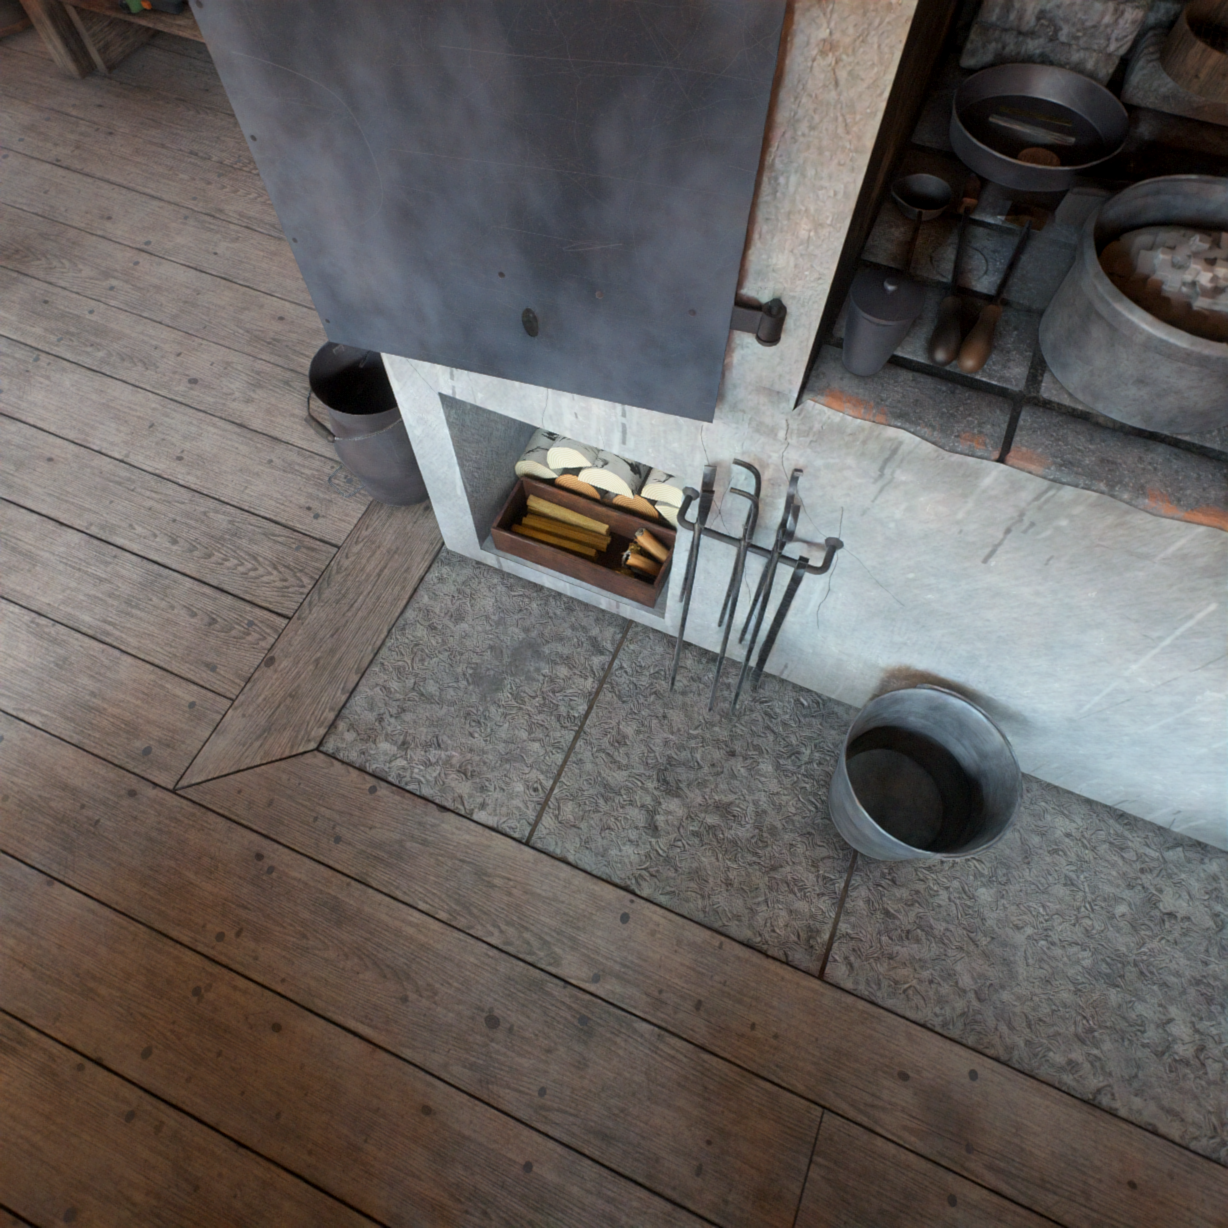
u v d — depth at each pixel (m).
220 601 1.789
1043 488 0.985
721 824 1.564
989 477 1.002
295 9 0.740
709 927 1.490
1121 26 1.199
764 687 1.695
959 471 1.013
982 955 1.458
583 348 1.013
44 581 1.813
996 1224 1.281
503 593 1.798
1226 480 0.955
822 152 0.749
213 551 1.848
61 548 1.852
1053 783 1.598
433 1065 1.380
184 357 2.118
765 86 0.686
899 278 0.955
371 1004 1.423
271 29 0.763
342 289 1.039
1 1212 1.292
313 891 1.509
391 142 0.832
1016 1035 1.400
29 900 1.505
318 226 0.958
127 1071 1.379
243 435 2.001
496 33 0.709
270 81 0.810
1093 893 1.509
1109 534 0.995
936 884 1.517
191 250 2.304
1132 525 0.974
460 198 0.868
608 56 0.700
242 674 1.710
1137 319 0.880
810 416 1.040
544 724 1.657
